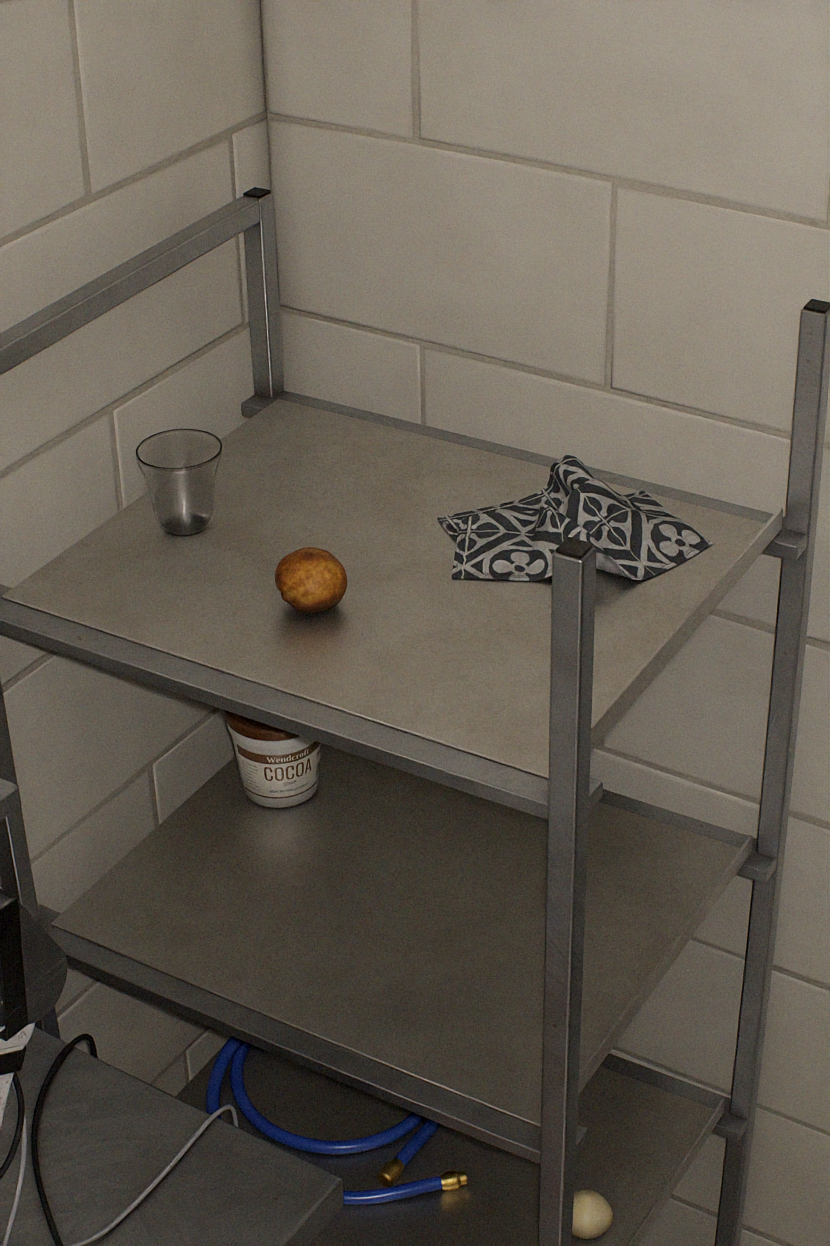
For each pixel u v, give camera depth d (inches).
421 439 80.11
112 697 85.42
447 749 62.90
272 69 81.79
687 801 87.80
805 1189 95.09
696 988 92.81
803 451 71.81
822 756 82.62
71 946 77.98
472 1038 73.08
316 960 76.86
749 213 72.99
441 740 63.10
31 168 72.12
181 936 78.19
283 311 87.71
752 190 72.44
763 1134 94.93
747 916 88.97
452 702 64.82
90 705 84.24
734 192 72.89
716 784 86.49
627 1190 85.91
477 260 80.64
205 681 66.39
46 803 83.44
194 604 70.19
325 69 80.34
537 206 77.85
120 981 76.54
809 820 84.61
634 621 68.55
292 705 65.12
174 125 78.30
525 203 78.09
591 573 56.11
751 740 84.31
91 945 78.01
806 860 85.63
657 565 71.30
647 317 77.48
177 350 82.55
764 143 71.28
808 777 83.53
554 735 58.87
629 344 78.52
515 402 82.95
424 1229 84.42
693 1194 99.71
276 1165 70.30
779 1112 93.69
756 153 71.64
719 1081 94.85
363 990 75.39
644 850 81.89
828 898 85.92
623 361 79.04
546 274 79.13
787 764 78.95
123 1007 92.58
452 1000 74.81
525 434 83.44
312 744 83.61
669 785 87.95
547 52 74.41
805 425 71.26
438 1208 85.39
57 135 72.79
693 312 76.23
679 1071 96.05
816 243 71.99
